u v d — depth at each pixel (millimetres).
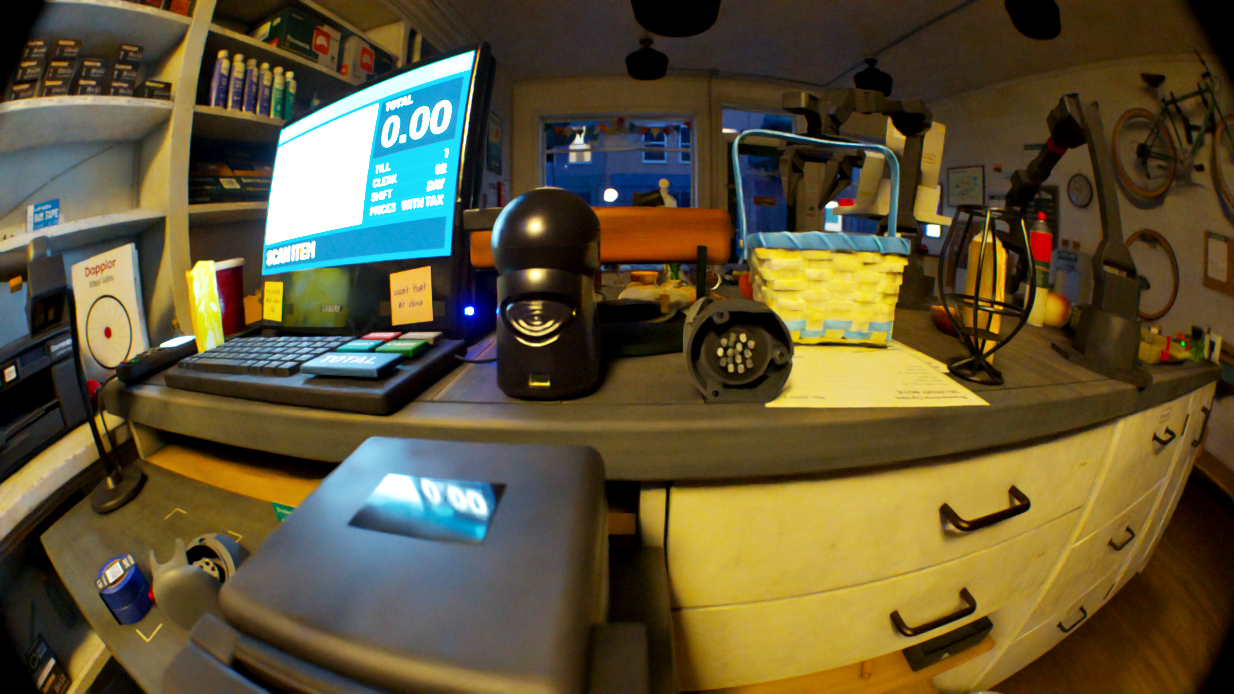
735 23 2866
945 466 303
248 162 939
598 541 153
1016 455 303
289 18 784
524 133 4633
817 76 3822
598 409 286
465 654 91
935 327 537
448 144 400
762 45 3256
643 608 256
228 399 282
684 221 404
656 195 2796
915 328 525
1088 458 310
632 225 400
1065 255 2012
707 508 312
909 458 272
